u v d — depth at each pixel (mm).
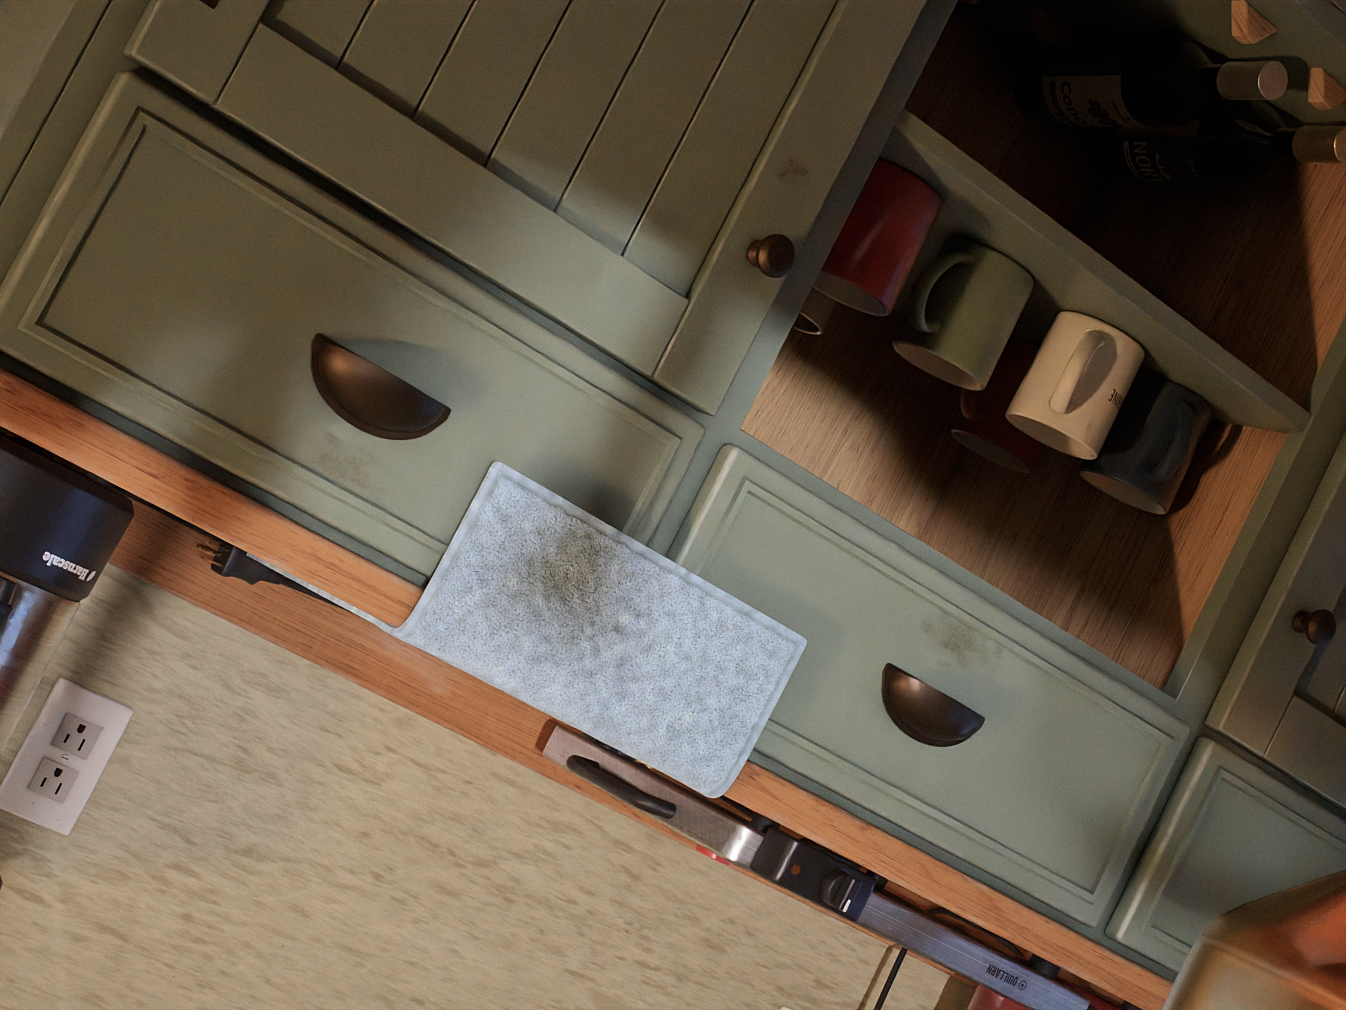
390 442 1464
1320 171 2021
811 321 1907
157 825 1921
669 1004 2201
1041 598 2055
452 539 1478
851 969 2300
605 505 1547
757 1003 2251
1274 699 1879
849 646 1664
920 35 1632
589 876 2134
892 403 2189
